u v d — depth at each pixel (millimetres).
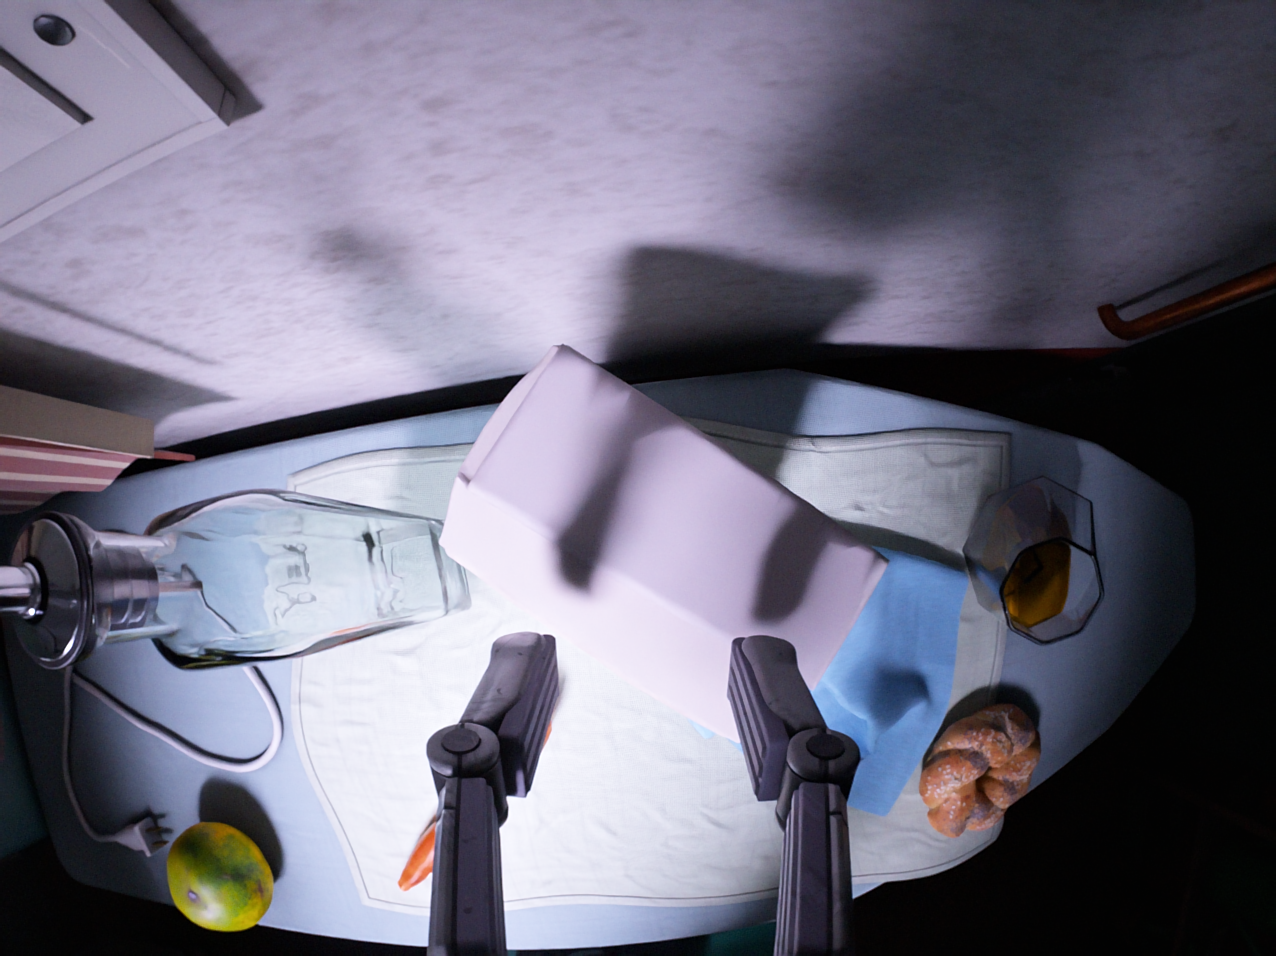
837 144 134
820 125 125
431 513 305
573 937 293
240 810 290
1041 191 152
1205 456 979
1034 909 1162
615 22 85
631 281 223
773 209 172
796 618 134
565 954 384
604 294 233
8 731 280
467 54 87
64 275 106
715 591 134
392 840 293
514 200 148
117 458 223
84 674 289
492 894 55
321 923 287
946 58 94
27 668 286
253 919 245
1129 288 249
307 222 132
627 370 367
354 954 1099
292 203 121
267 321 187
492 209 151
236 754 292
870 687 286
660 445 137
